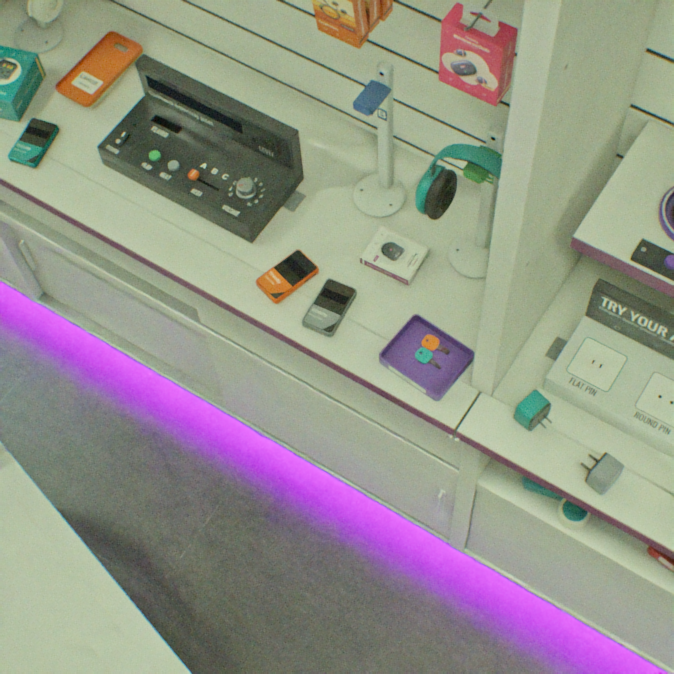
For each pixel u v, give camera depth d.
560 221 1.589
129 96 2.103
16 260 2.672
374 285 1.899
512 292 1.531
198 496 2.698
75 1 2.219
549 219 1.510
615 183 1.572
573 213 1.650
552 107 1.217
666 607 2.115
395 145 2.035
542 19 1.078
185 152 1.974
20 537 2.172
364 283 1.901
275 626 2.549
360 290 1.895
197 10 2.052
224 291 1.901
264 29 1.982
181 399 2.819
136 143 1.986
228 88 2.106
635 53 1.476
